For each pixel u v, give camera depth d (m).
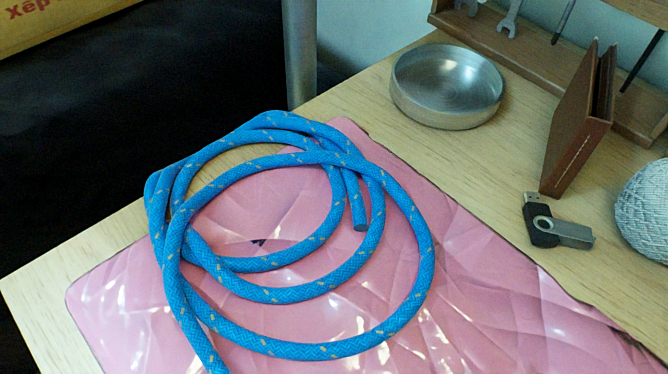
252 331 0.295
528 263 0.340
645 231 0.322
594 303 0.322
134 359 0.290
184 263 0.332
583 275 0.335
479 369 0.291
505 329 0.308
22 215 0.447
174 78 0.486
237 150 0.402
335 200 0.358
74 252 0.336
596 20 0.491
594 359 0.296
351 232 0.353
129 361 0.289
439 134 0.421
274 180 0.382
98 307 0.310
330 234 0.343
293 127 0.399
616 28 0.479
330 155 0.370
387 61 0.486
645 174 0.329
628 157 0.410
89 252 0.336
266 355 0.294
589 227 0.349
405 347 0.299
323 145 0.397
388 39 0.753
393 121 0.430
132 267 0.329
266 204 0.367
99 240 0.343
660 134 0.415
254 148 0.404
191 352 0.293
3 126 0.407
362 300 0.319
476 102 0.445
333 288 0.318
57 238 0.502
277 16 0.545
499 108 0.445
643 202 0.323
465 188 0.383
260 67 0.551
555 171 0.356
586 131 0.319
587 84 0.340
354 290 0.323
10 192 0.425
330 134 0.388
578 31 0.512
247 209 0.363
